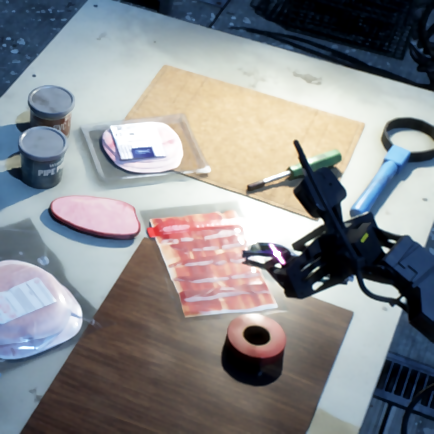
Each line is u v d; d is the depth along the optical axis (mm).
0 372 1629
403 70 3732
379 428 2640
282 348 1646
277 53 2255
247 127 2069
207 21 3927
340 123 2085
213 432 1555
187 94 2141
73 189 1933
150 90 2148
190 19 3934
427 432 2632
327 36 3874
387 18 3709
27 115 2085
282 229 1869
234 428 1561
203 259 1804
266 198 1923
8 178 1950
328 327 1705
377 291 1768
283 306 1735
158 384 1616
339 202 1333
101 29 2306
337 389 1620
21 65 3704
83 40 2274
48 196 1918
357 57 3782
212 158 2000
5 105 2106
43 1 4000
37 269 1752
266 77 2193
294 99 2141
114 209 1874
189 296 1743
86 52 2243
